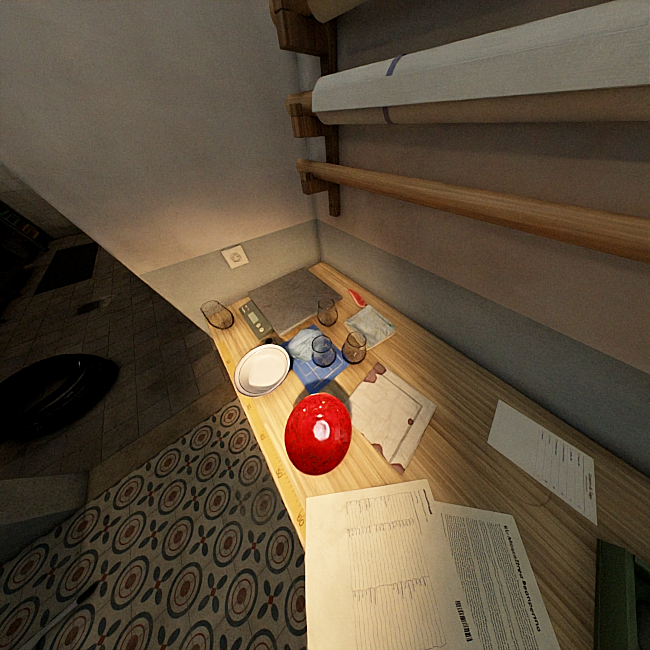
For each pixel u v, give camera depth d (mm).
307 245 922
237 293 814
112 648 684
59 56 312
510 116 224
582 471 399
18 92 308
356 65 406
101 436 1155
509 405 494
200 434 1154
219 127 484
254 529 880
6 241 2510
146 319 1852
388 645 269
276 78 502
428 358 596
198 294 703
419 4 294
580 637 272
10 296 2140
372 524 351
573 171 267
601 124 234
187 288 664
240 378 520
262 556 825
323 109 390
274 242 789
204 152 493
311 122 468
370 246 679
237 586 772
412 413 481
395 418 473
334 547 333
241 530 878
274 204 696
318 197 762
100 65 339
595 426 423
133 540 862
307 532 345
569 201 284
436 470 404
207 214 576
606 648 258
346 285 870
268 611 731
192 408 1261
